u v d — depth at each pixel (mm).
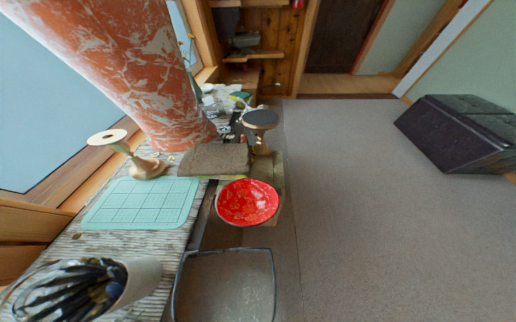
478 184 1197
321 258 877
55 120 450
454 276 807
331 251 900
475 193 1143
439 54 1731
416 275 813
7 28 363
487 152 1012
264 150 482
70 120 484
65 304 187
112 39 244
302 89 2571
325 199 1137
